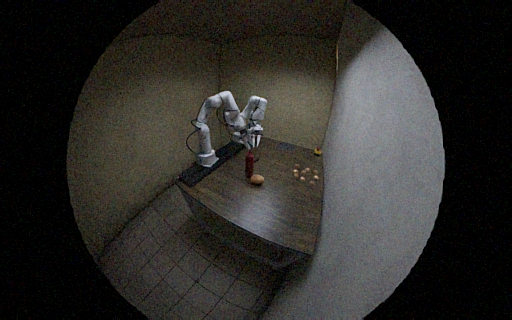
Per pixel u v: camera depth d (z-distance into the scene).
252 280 0.752
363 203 0.308
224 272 0.801
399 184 0.138
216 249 1.013
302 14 0.412
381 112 0.250
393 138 0.186
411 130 0.092
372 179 0.292
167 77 1.034
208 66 1.557
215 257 0.932
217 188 0.694
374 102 0.297
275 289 0.660
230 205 0.598
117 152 0.730
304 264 0.566
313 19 0.446
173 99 1.305
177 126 1.560
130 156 0.938
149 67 0.696
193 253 0.915
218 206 0.584
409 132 0.102
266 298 0.572
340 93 0.940
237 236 1.182
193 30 0.713
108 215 0.540
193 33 0.799
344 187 0.546
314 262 0.457
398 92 0.111
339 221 0.450
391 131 0.196
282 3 0.284
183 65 1.143
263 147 1.195
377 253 0.115
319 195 0.675
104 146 0.515
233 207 0.589
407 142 0.115
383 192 0.207
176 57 0.955
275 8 0.396
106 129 0.493
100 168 0.481
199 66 1.402
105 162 0.559
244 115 1.046
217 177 0.778
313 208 0.592
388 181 0.194
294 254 0.462
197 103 1.749
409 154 0.107
